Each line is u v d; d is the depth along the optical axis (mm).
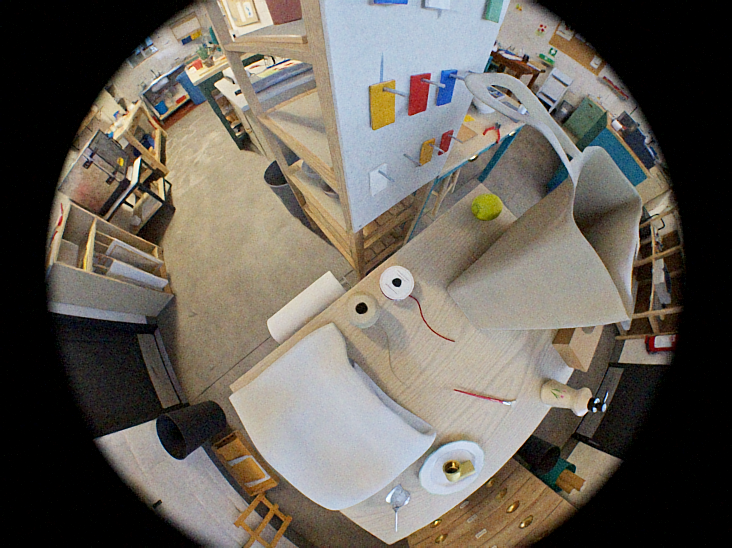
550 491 375
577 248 115
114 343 685
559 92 1697
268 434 268
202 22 1270
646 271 961
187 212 1455
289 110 463
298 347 373
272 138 602
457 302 395
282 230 1356
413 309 406
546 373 347
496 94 778
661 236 816
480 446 308
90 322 528
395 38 118
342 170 278
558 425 872
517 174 1540
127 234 931
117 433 351
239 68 317
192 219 1426
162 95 1958
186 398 984
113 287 681
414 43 131
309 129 425
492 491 624
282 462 242
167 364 1047
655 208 1024
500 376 356
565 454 721
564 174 1266
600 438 562
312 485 234
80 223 516
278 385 351
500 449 300
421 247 445
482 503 585
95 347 520
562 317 159
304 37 133
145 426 540
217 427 852
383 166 310
